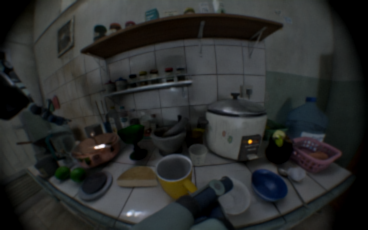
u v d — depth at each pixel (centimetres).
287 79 47.6
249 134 25.2
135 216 15.2
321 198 8.1
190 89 57.0
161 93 59.1
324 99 45.3
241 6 36.6
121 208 16.7
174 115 62.8
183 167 23.6
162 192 22.1
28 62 47.2
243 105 27.0
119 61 53.9
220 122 29.5
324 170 13.0
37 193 44.7
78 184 20.9
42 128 72.5
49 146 21.6
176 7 41.3
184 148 43.5
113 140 37.6
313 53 36.3
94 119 69.8
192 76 54.5
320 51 33.8
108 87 50.2
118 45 42.3
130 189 22.6
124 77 57.3
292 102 52.0
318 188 10.3
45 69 58.0
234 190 18.5
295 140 24.7
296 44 37.9
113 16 43.6
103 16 43.3
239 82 52.7
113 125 56.5
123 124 56.3
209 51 48.8
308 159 15.8
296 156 20.2
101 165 32.0
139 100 61.5
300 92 48.5
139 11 42.8
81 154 26.0
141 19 44.8
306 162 16.3
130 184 23.2
